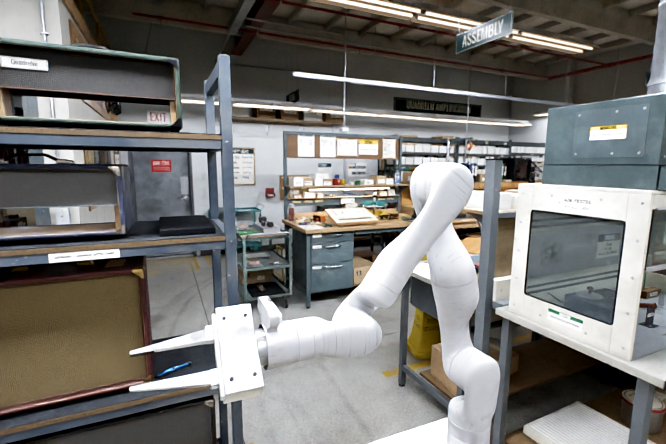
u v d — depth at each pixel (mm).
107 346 1414
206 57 6183
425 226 672
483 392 790
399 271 672
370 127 7633
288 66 6764
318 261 4191
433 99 8177
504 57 7677
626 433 1943
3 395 1295
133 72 1327
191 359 1700
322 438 2221
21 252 1197
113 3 4823
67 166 1251
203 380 562
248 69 6485
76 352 1373
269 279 4606
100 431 1450
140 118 5914
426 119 7021
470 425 805
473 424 803
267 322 590
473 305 763
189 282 5114
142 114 5918
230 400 574
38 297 1299
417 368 2994
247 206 6819
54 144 1195
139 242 1336
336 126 7320
